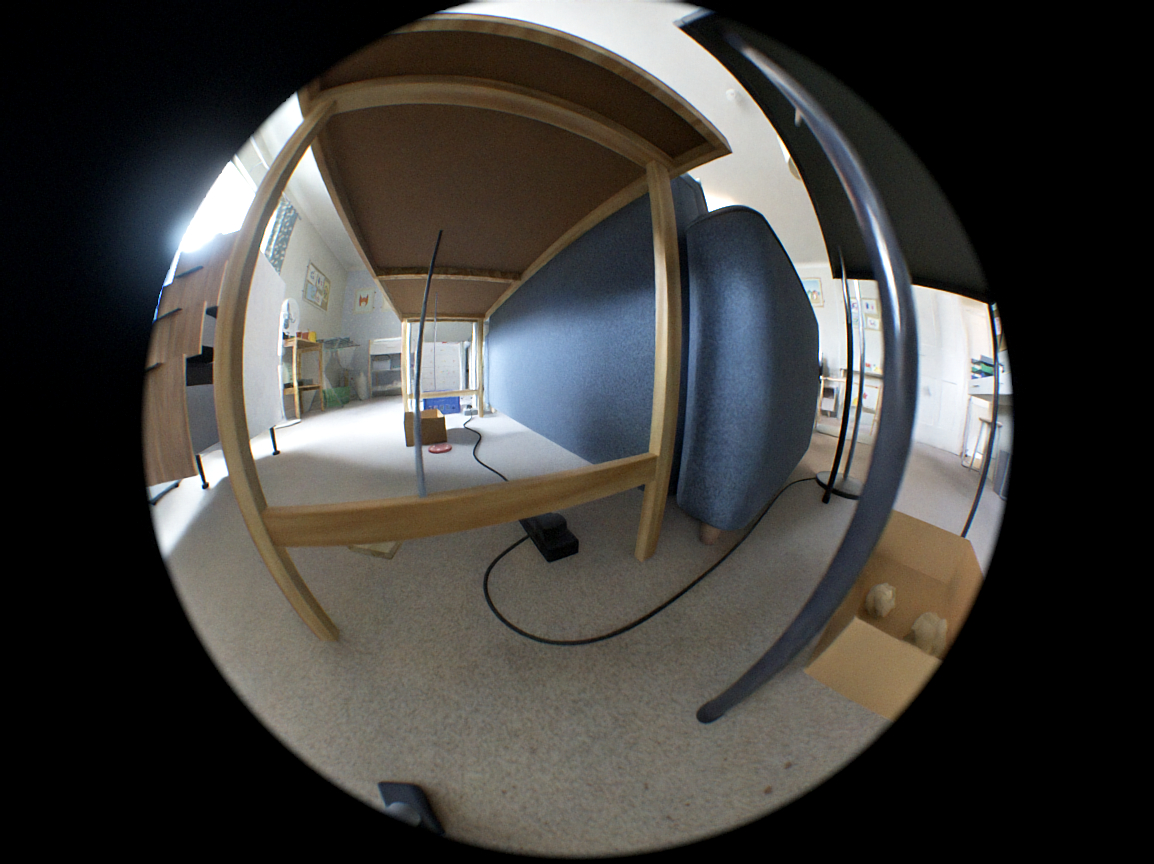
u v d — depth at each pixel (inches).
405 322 49.93
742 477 12.14
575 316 25.26
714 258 11.43
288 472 19.69
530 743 3.60
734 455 12.38
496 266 31.09
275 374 23.39
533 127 7.57
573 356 26.36
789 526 16.30
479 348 61.88
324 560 9.84
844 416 16.61
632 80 3.24
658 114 5.86
